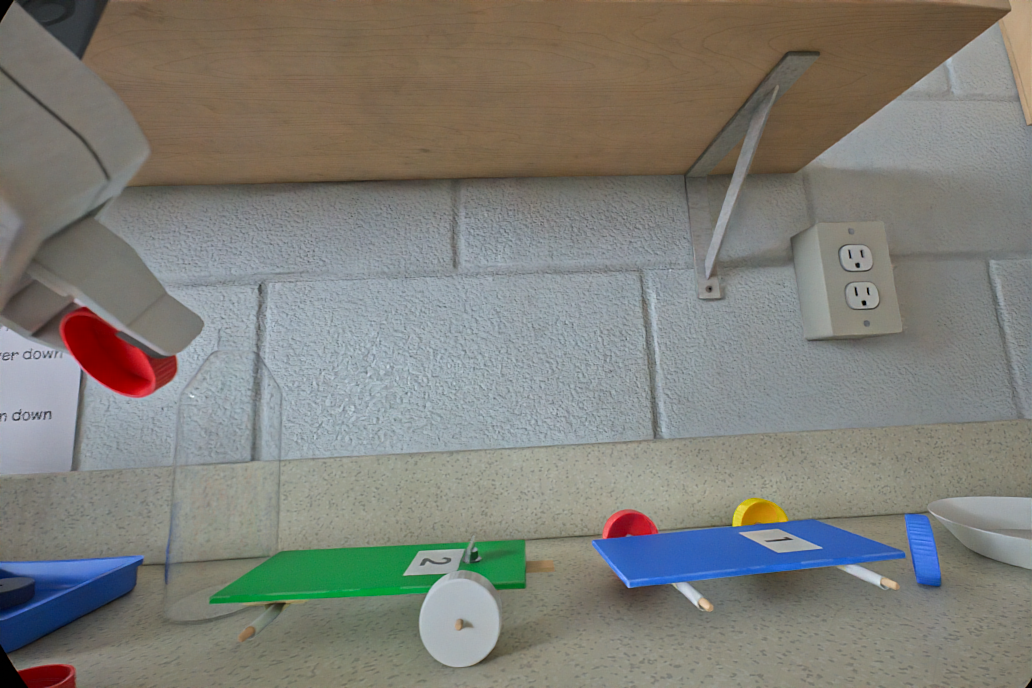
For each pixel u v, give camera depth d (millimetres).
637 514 320
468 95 343
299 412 433
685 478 405
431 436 436
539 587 294
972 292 490
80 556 369
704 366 461
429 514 389
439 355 448
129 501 377
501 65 313
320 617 267
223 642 244
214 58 293
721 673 197
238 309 444
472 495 393
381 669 212
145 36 273
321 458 397
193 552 374
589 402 449
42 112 94
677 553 271
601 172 475
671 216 484
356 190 470
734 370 462
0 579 305
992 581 271
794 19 285
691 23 285
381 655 224
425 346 449
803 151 450
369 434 433
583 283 467
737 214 489
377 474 391
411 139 397
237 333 441
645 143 422
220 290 446
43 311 181
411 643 233
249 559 375
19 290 176
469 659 210
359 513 386
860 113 390
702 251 474
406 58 302
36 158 92
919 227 499
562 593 284
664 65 321
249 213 460
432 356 448
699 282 468
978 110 526
